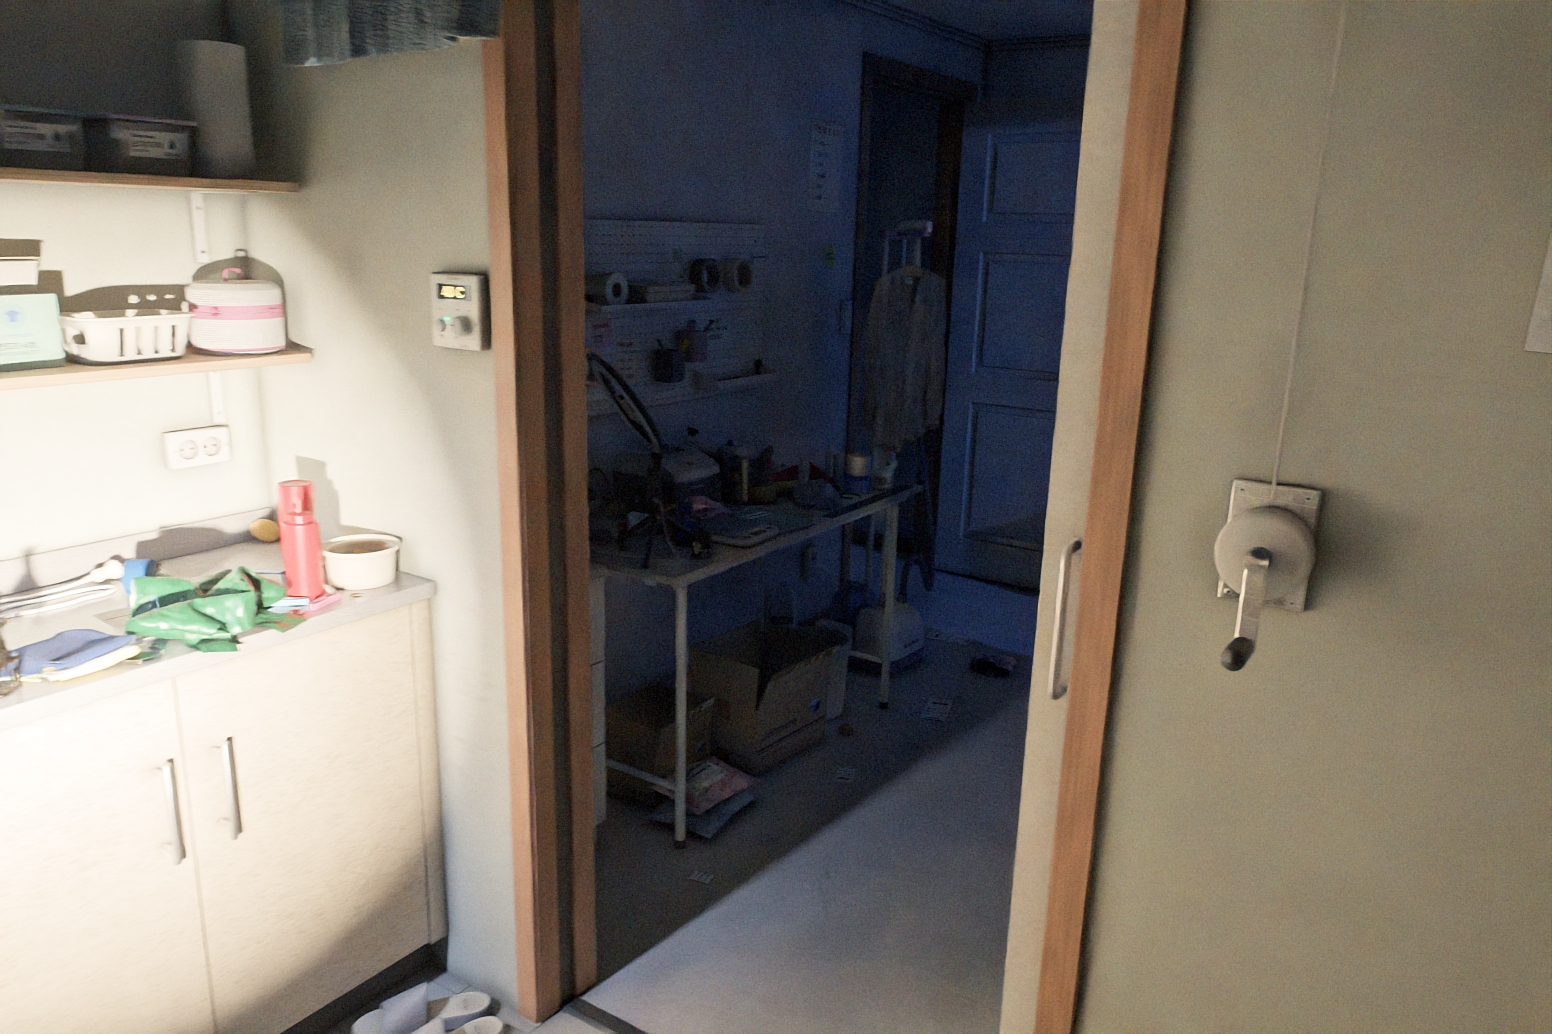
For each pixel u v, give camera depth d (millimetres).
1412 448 1167
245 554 2231
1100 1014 1505
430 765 2194
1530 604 1136
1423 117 1104
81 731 1627
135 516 2135
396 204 1957
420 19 992
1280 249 1198
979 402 4924
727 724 3237
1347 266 1166
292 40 1090
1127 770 1414
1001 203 4692
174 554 2197
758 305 3684
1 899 1574
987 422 4925
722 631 3862
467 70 1800
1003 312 4783
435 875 2254
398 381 2050
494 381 1910
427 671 2148
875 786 3175
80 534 2058
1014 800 3118
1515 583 1140
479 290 1857
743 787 2970
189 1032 1853
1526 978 1207
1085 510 1435
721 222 3480
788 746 3313
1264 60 1171
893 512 3520
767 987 2322
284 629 1839
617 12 2963
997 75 4790
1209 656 1327
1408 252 1134
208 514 2255
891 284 3624
